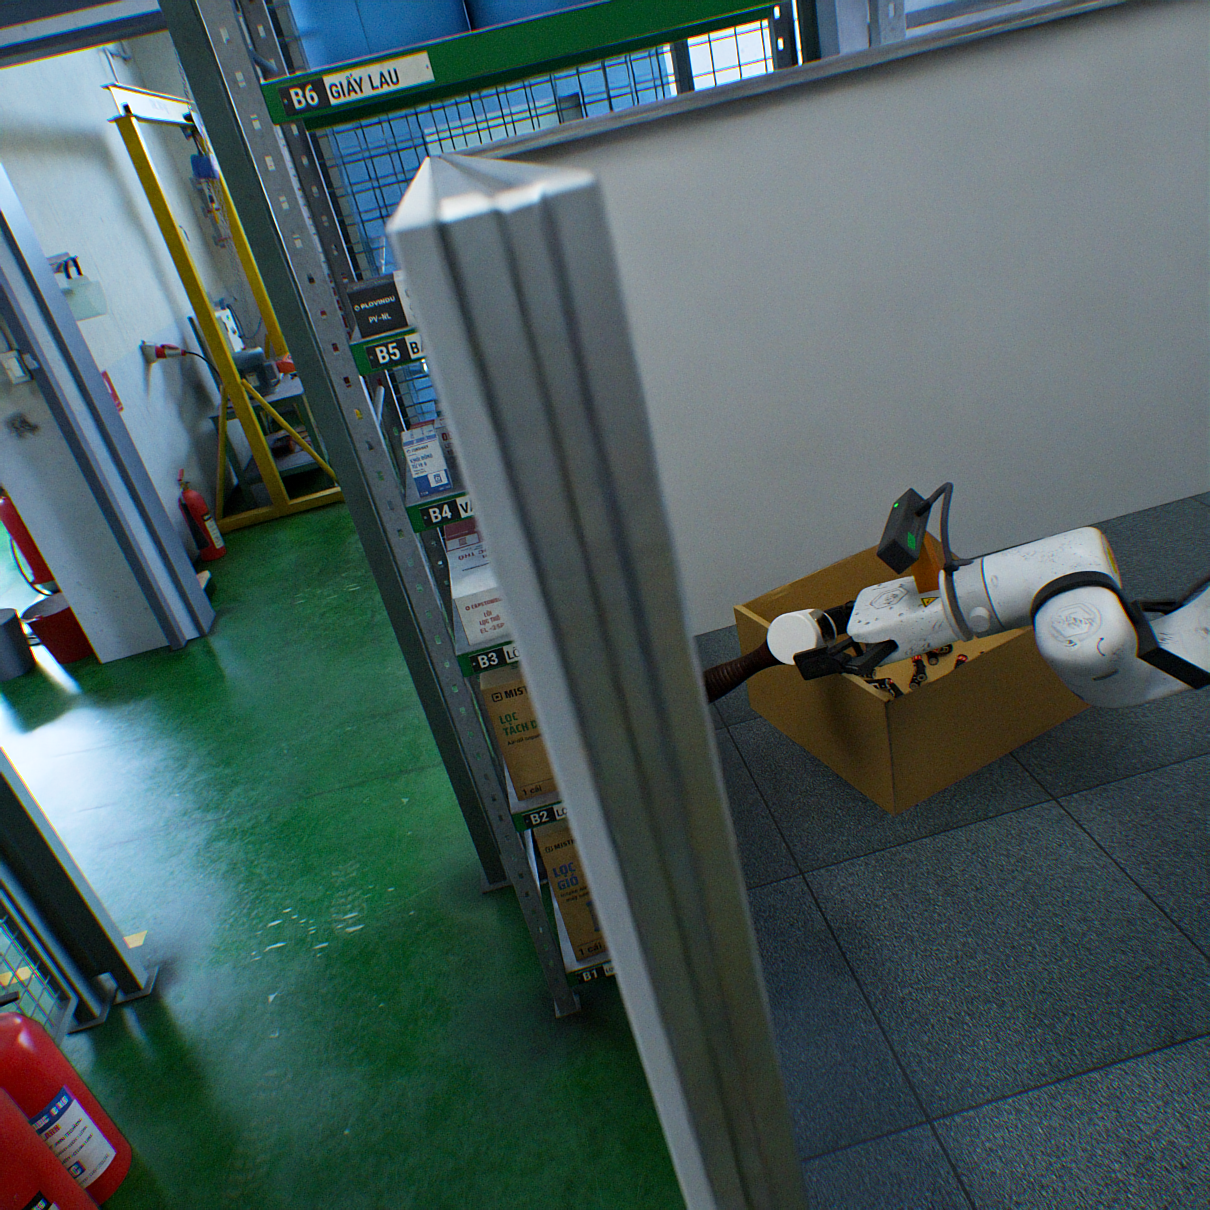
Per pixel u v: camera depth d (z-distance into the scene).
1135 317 1.444
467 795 2.294
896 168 1.290
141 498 3.956
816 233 1.310
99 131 5.643
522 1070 1.934
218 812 2.993
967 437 1.484
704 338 1.347
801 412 1.420
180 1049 2.180
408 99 1.612
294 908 2.518
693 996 0.173
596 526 0.135
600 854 0.155
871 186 1.295
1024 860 1.001
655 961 0.168
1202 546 1.459
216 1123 1.983
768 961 0.959
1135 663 0.816
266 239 1.697
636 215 1.260
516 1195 1.710
